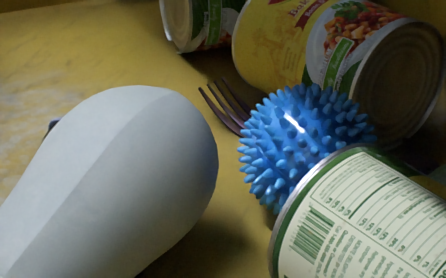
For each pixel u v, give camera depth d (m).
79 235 0.324
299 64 0.469
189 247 0.408
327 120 0.388
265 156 0.391
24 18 0.630
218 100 0.509
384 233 0.312
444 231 0.305
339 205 0.327
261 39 0.491
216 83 0.515
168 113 0.364
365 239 0.315
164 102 0.370
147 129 0.353
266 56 0.489
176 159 0.354
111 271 0.333
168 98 0.375
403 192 0.324
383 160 0.344
